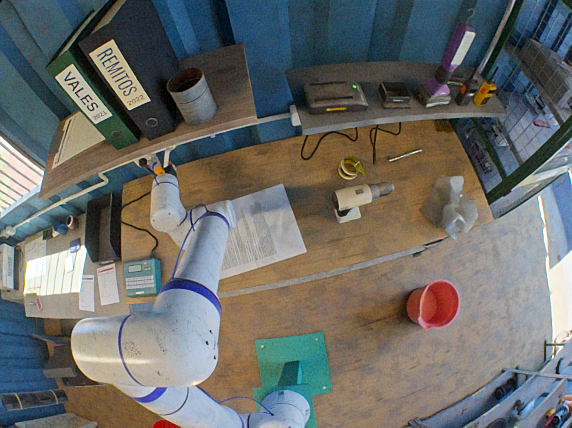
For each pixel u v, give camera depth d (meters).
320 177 1.085
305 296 1.795
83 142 0.558
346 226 1.012
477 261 1.774
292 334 1.711
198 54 0.663
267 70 0.771
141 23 0.353
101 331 0.315
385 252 0.970
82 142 0.558
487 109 0.710
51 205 1.044
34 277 1.148
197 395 0.477
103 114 0.413
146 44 0.387
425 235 0.980
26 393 0.872
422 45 0.712
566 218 1.788
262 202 1.062
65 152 0.557
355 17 0.602
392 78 0.754
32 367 1.230
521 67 0.583
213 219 0.743
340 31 0.654
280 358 1.645
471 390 1.404
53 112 0.573
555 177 1.007
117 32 0.263
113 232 1.118
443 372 1.509
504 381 1.274
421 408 1.423
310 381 1.577
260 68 0.757
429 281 1.764
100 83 0.360
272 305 1.785
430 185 1.050
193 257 0.539
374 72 0.765
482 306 1.647
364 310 1.736
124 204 1.103
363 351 1.637
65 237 1.232
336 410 1.494
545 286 1.595
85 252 1.191
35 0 0.166
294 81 0.759
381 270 1.820
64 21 0.306
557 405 0.515
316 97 0.674
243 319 1.760
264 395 0.881
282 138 1.159
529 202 1.900
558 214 1.819
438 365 1.536
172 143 0.543
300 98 0.732
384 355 1.613
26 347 1.271
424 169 1.077
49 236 1.230
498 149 1.193
